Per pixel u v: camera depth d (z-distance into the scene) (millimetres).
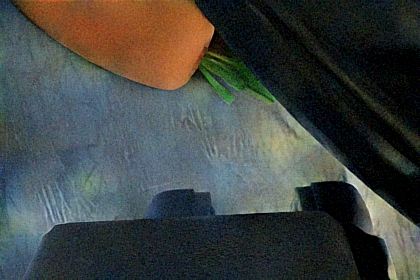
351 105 124
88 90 357
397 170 120
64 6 303
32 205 389
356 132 121
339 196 164
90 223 87
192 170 349
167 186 356
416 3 122
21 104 374
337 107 122
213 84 312
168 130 348
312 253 75
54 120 369
